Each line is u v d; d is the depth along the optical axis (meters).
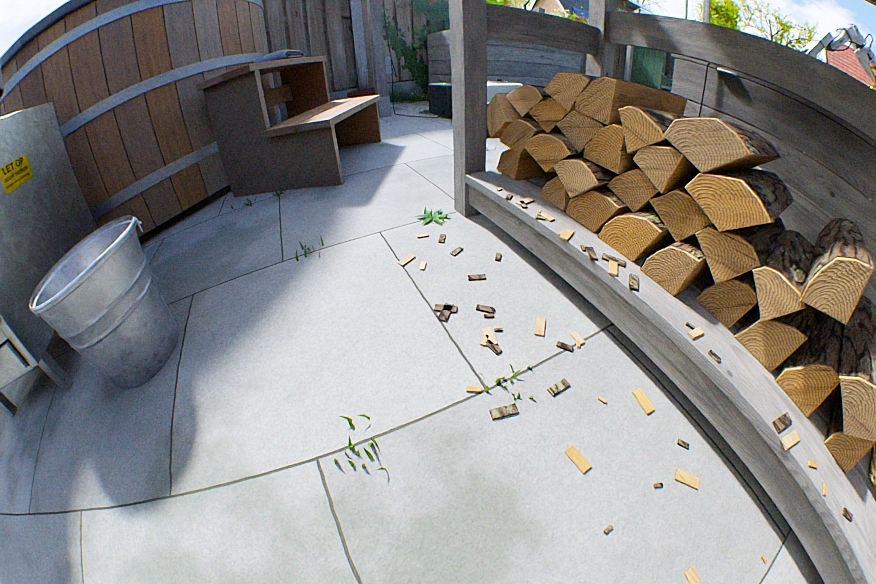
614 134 0.403
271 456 0.362
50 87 0.327
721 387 0.282
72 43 0.301
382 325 0.539
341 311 0.569
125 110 0.612
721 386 0.282
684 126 0.283
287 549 0.271
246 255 0.744
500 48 2.106
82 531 0.196
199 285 0.661
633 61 3.222
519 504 0.313
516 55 2.192
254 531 0.282
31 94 0.275
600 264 0.445
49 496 0.206
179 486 0.308
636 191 0.419
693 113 0.586
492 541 0.283
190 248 0.814
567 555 0.258
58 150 0.391
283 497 0.321
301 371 0.470
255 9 0.945
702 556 0.209
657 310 0.366
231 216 0.955
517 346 0.492
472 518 0.305
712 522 0.237
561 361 0.464
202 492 0.309
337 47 2.196
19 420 0.290
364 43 2.247
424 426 0.399
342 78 2.409
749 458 0.245
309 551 0.272
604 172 0.467
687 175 0.358
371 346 0.505
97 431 0.343
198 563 0.233
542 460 0.351
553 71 2.406
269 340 0.521
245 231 0.851
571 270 0.523
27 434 0.275
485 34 0.524
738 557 0.185
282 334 0.531
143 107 0.664
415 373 0.463
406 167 1.148
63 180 0.434
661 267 0.391
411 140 1.481
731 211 0.267
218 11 0.720
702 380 0.318
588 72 0.716
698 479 0.285
